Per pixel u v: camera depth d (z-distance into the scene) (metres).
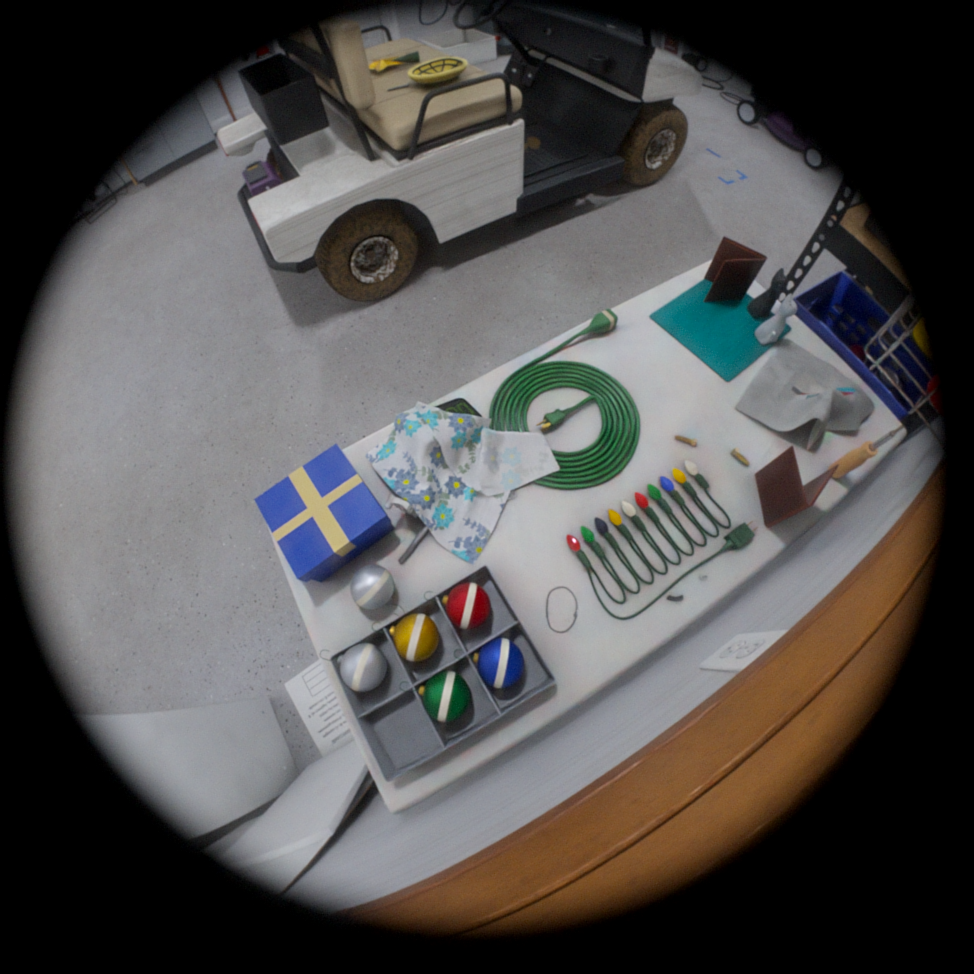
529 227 2.077
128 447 1.705
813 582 0.474
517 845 0.274
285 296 2.000
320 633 0.638
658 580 0.635
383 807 0.734
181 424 1.730
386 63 1.539
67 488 1.646
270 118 1.263
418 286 1.952
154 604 1.410
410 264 1.828
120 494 1.610
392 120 1.339
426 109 1.273
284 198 1.412
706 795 0.202
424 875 0.339
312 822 0.674
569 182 1.827
